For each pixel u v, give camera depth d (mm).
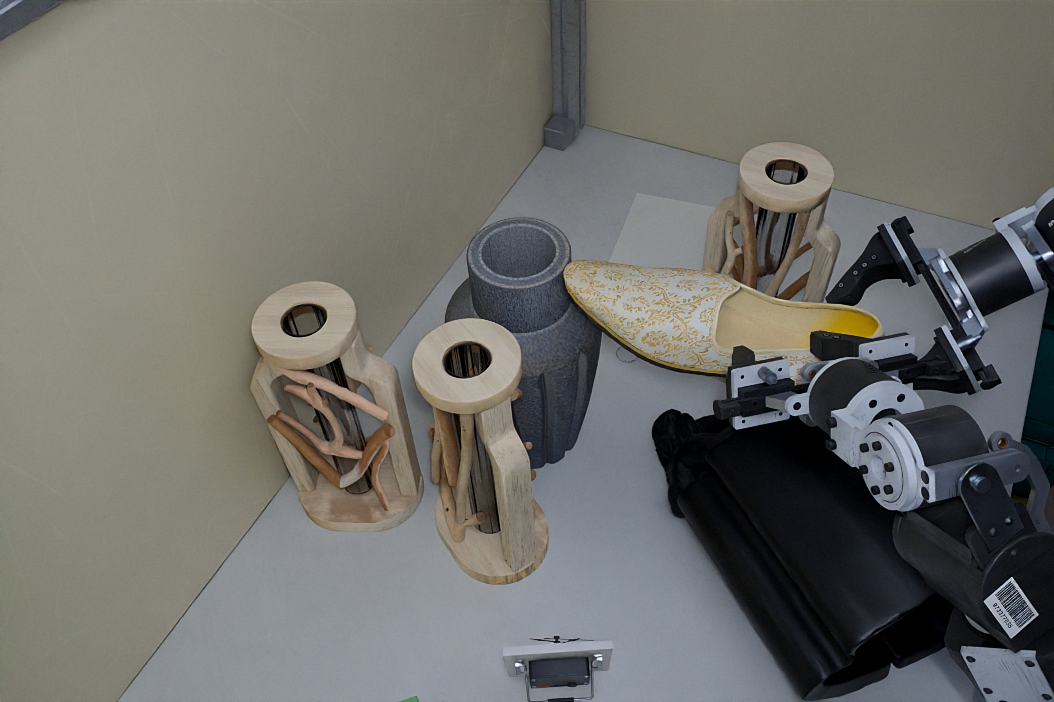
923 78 1191
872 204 1346
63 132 648
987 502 511
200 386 877
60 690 834
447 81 1123
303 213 939
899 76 1204
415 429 1117
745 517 887
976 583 529
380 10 949
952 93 1187
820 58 1236
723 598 957
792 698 888
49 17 610
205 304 846
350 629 954
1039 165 1203
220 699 912
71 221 679
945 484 511
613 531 1014
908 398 587
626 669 913
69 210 674
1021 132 1182
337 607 970
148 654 939
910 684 891
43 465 730
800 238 958
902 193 1325
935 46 1154
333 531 1030
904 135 1260
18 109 611
